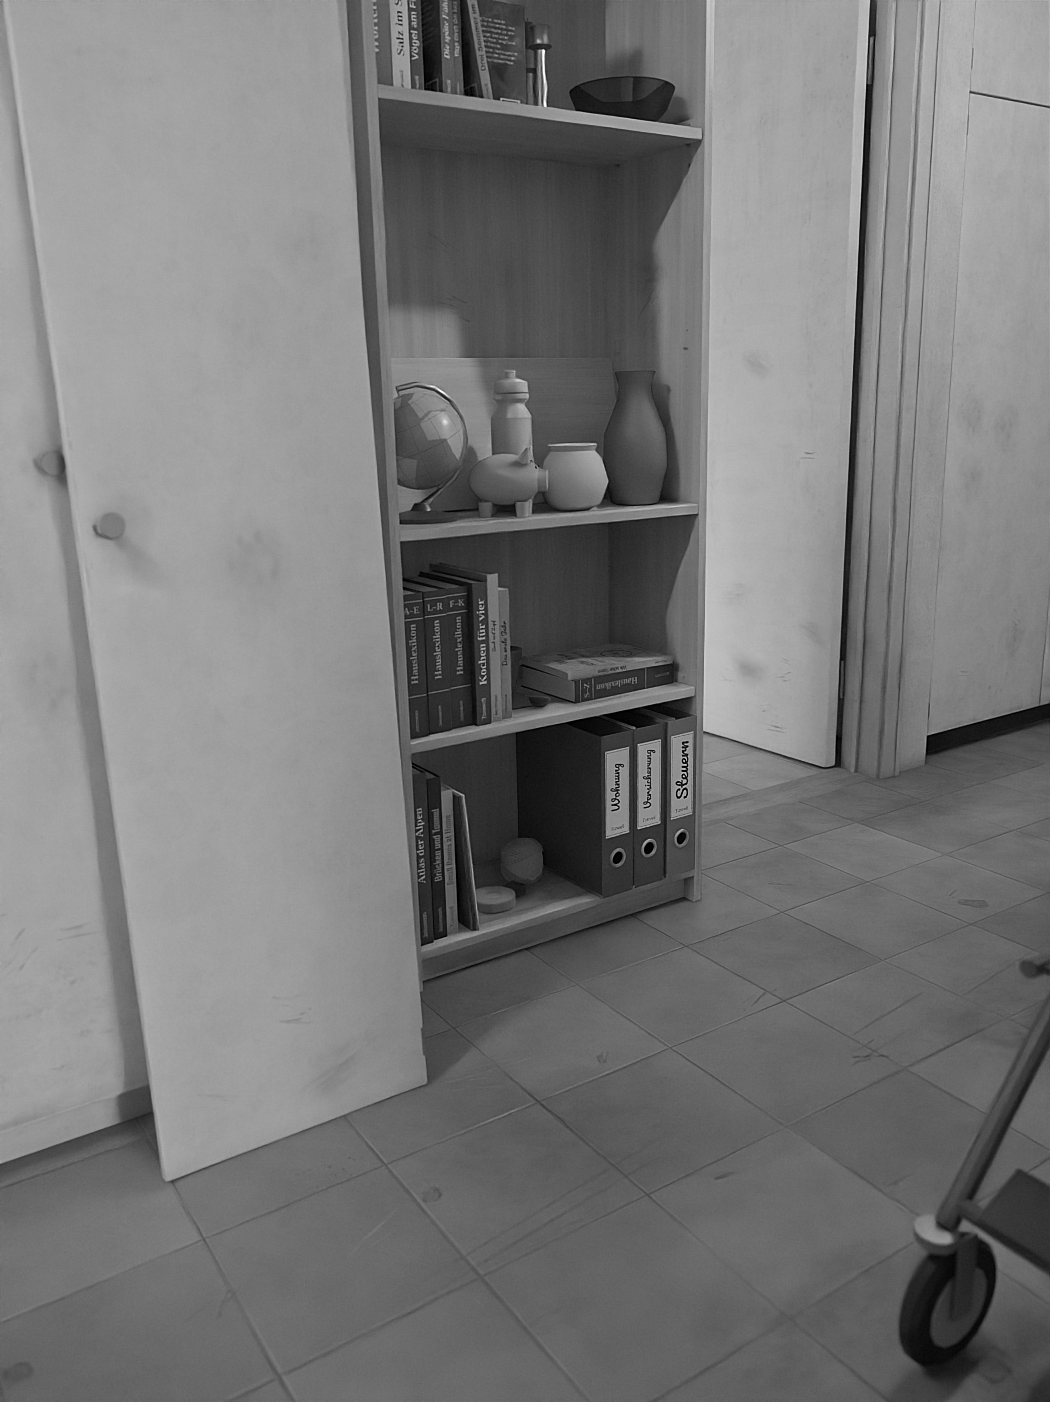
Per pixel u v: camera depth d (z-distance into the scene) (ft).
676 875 7.549
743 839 8.745
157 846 4.796
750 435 10.358
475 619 6.398
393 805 5.383
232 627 4.846
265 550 4.879
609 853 7.136
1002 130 9.303
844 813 9.233
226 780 4.922
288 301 4.789
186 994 4.953
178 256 4.525
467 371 6.929
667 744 7.241
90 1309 4.326
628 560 7.700
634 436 6.862
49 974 4.972
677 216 6.797
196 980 4.969
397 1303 4.319
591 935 7.242
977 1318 4.022
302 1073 5.311
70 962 5.013
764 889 7.852
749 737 10.997
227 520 4.773
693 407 6.940
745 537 10.613
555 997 6.501
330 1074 5.393
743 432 10.421
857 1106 5.442
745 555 10.650
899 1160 5.052
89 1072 5.159
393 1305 4.310
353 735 5.221
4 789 4.719
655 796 7.262
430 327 6.818
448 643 6.379
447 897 6.691
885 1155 5.088
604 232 7.349
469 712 6.545
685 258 6.796
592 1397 3.892
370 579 5.163
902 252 8.971
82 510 4.457
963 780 9.944
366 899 5.372
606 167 7.239
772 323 9.941
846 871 8.114
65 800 4.864
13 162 4.297
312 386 4.895
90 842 4.958
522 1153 5.162
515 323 7.126
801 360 9.751
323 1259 4.551
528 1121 5.390
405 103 5.574
